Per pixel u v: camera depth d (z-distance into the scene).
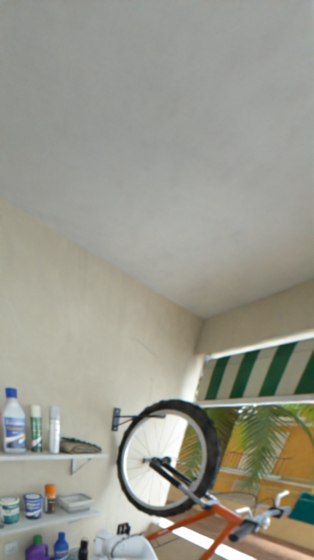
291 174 0.592
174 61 0.423
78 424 1.194
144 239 0.821
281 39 0.393
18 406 0.876
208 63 0.423
